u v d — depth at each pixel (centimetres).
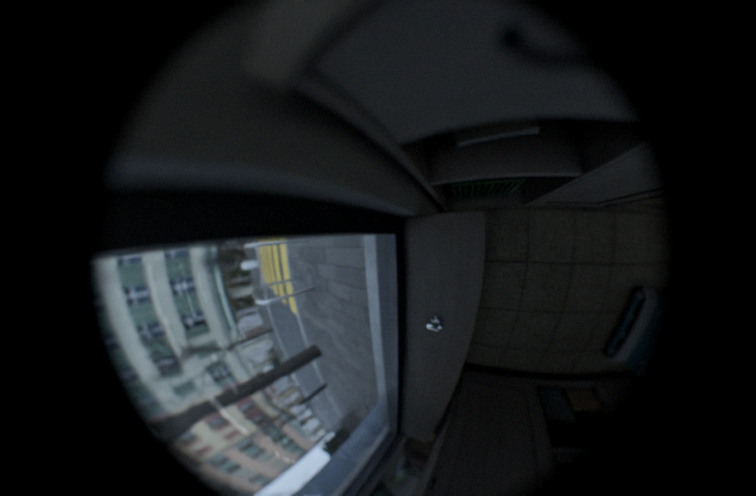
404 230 46.1
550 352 40.1
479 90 6.2
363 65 5.2
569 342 33.1
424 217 41.6
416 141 25.2
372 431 36.7
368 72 5.9
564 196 24.6
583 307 30.3
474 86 6.0
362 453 28.9
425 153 31.4
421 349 46.8
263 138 7.7
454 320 38.9
